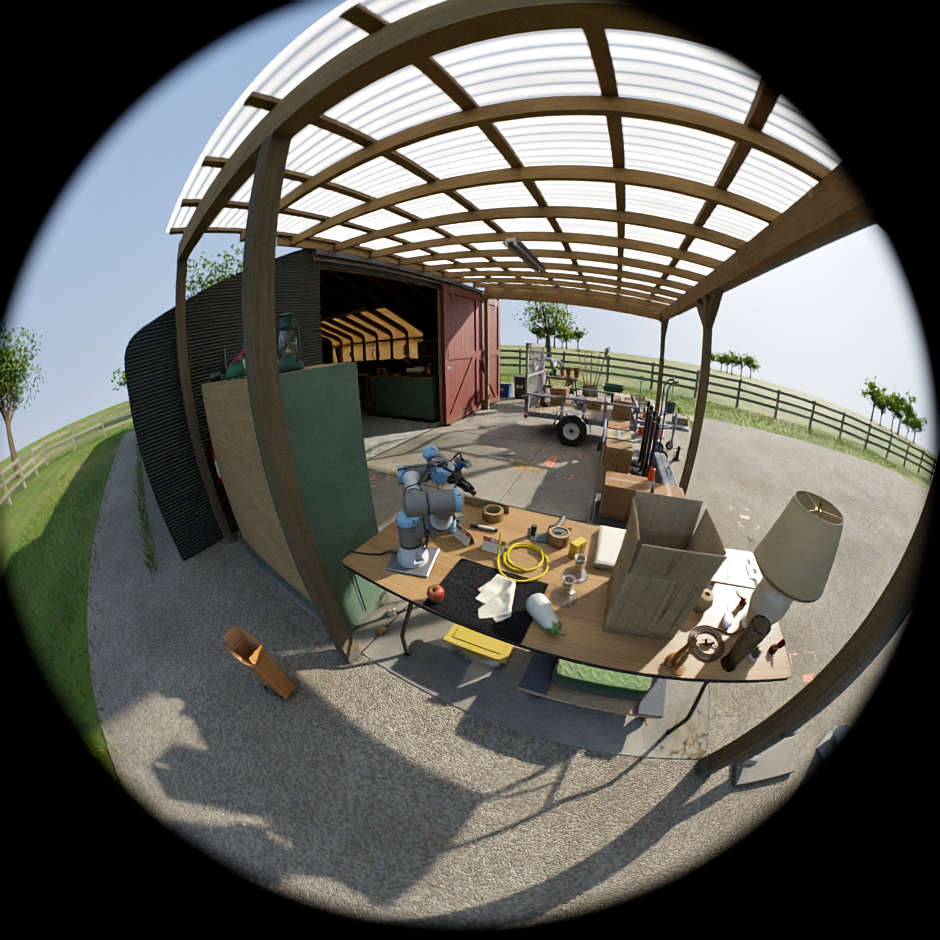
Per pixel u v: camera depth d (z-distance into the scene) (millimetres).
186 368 1595
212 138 423
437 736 915
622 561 801
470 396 6393
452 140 963
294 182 1187
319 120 604
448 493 882
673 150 592
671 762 537
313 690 1069
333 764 693
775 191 387
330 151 929
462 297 5403
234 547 2104
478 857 304
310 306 2723
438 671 1284
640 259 2397
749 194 557
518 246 2368
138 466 3493
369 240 2444
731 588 758
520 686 1068
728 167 460
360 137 821
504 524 1376
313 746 758
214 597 1508
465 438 4964
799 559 376
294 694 1015
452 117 696
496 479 3502
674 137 501
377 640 1461
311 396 1123
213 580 1665
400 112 691
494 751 833
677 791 369
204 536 1997
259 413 799
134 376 1234
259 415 803
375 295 5808
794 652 674
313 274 2623
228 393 1276
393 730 929
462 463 1226
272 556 1700
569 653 699
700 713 716
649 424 3250
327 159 1016
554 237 2184
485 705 1081
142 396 1342
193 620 1244
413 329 7787
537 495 3110
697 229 1162
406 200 1548
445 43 186
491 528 1323
